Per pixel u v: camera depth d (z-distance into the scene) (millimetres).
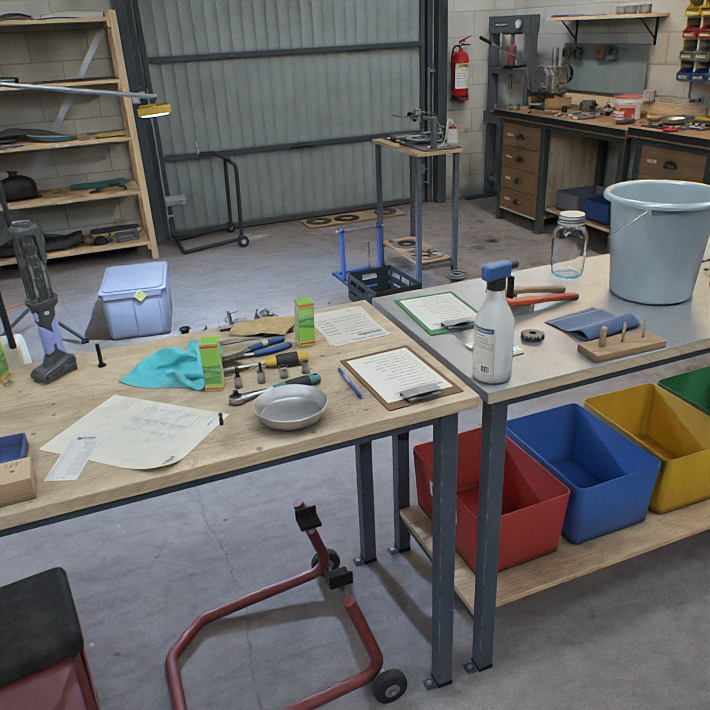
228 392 1429
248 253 5227
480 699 1715
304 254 5139
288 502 2462
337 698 1736
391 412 1326
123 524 2393
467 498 2146
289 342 1608
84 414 1373
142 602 2060
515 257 4847
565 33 5467
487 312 1355
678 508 2052
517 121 5291
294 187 5965
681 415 2235
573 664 1795
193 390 1444
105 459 1223
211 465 1201
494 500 1551
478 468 2187
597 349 1492
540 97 5373
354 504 2435
